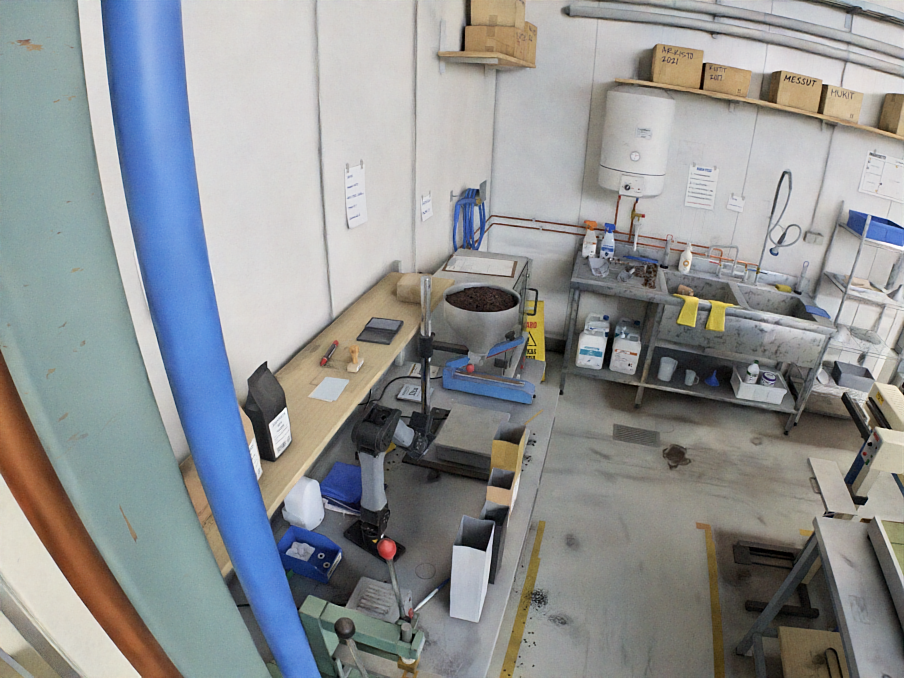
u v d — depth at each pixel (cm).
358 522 151.9
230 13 94.7
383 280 201.4
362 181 176.7
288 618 20.9
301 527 148.9
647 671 189.3
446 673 111.9
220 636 24.0
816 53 256.4
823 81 263.7
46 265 12.5
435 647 118.0
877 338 312.6
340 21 137.4
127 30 9.0
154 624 19.1
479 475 171.6
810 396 350.2
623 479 293.8
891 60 238.8
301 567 132.6
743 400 329.3
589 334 351.0
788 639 174.2
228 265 117.6
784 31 257.1
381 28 162.8
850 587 126.1
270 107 118.3
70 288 13.6
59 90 11.3
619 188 306.2
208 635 23.0
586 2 288.4
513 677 189.7
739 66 278.9
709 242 344.5
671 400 366.4
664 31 283.3
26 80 10.2
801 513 264.1
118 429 16.4
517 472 151.5
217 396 14.6
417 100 203.7
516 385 209.8
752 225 328.0
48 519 9.5
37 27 9.9
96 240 14.2
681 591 224.2
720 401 366.2
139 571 18.0
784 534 251.2
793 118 283.0
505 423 150.4
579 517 268.1
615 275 338.0
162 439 18.8
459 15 236.1
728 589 223.0
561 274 392.3
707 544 248.7
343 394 132.9
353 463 176.5
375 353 151.7
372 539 141.2
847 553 137.6
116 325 15.7
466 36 242.6
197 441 15.1
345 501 158.1
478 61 219.6
